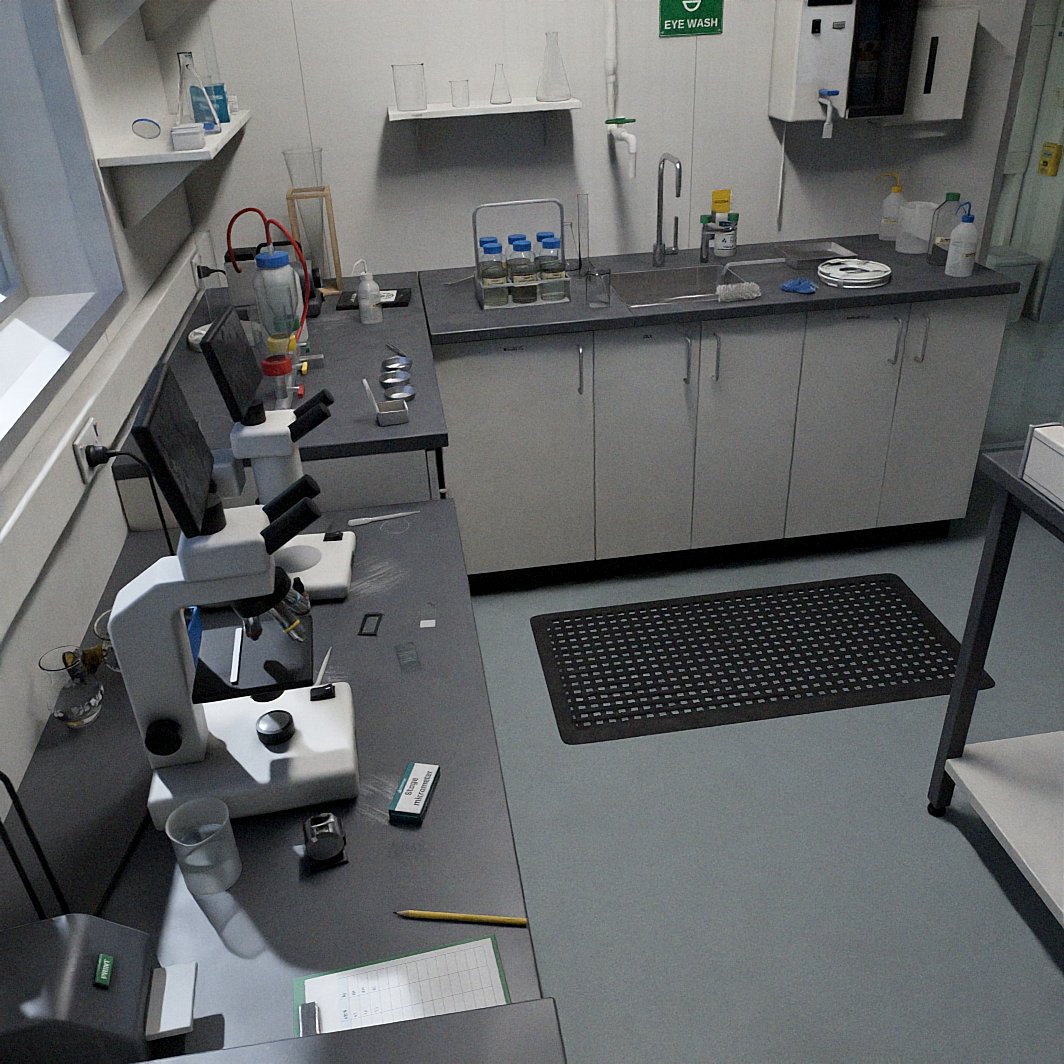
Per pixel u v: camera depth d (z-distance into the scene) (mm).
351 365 2381
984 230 3364
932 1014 1788
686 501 2977
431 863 1203
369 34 2803
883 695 2570
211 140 2228
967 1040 1741
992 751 2126
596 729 2503
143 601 1160
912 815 2211
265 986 1063
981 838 2143
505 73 2905
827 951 1914
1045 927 1938
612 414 2796
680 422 2841
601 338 2678
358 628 1656
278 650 1271
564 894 2065
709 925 1980
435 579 1782
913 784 2295
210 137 2279
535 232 3151
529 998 1036
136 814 1298
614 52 2861
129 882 1198
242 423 1635
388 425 2041
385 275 3123
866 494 3060
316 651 1603
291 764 1280
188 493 1063
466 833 1243
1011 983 1835
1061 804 1983
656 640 2827
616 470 2889
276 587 1196
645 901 2039
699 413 2835
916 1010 1797
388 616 1683
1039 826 1936
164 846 1247
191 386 2304
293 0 2733
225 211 2983
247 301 2716
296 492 1189
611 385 2751
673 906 2025
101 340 1958
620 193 3128
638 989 1862
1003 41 3065
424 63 2860
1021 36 3061
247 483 1986
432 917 1127
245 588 1178
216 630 1318
